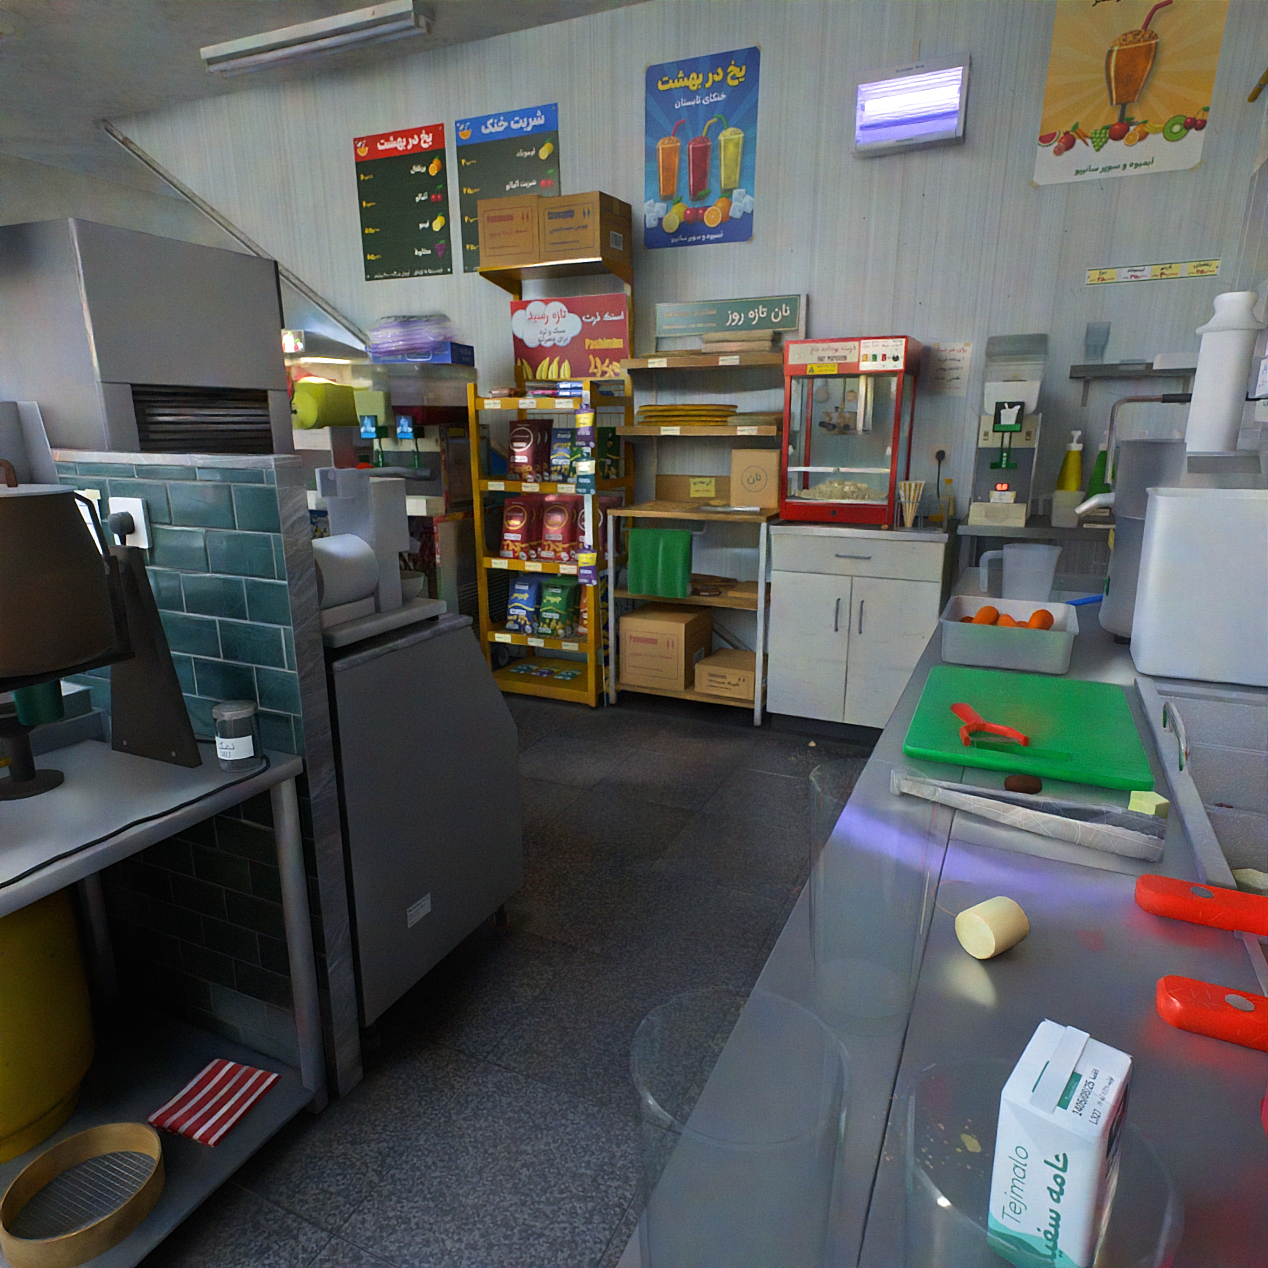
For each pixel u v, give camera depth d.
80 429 1.651
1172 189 2.944
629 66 3.619
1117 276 3.055
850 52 3.260
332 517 1.683
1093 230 3.062
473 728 1.900
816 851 2.521
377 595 1.679
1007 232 3.172
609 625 3.707
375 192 4.284
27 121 5.020
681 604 3.962
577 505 3.887
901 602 3.130
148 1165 1.430
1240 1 2.773
